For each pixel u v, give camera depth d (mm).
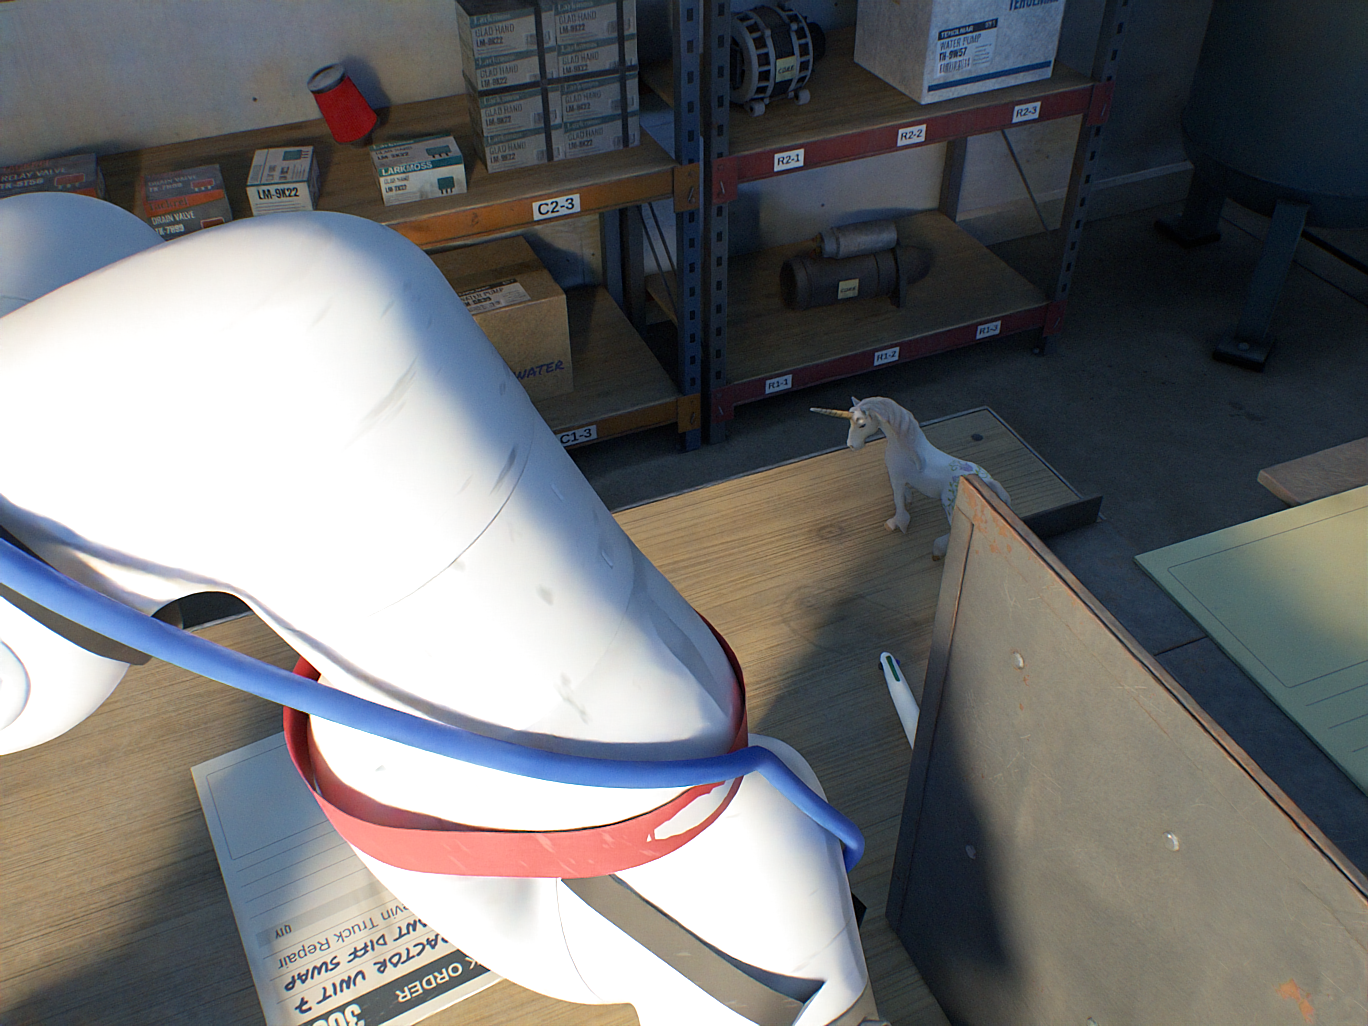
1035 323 2695
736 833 367
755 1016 365
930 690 525
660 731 305
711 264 2262
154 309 228
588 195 2081
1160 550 489
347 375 228
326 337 227
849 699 766
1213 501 2375
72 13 2067
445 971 630
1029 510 901
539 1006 617
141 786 725
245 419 224
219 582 253
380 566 246
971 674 490
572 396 2433
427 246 2019
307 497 233
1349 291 2956
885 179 2934
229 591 260
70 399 225
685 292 2277
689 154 2106
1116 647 391
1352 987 334
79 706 266
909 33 2263
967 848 531
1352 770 407
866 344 2558
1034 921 495
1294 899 346
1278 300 2930
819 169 2843
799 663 790
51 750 746
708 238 2237
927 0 2185
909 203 3006
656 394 2433
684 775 302
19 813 712
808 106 2298
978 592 467
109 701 775
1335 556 485
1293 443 2509
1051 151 3082
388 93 2353
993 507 441
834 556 866
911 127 2254
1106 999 458
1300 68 2397
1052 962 490
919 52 2251
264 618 269
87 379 225
